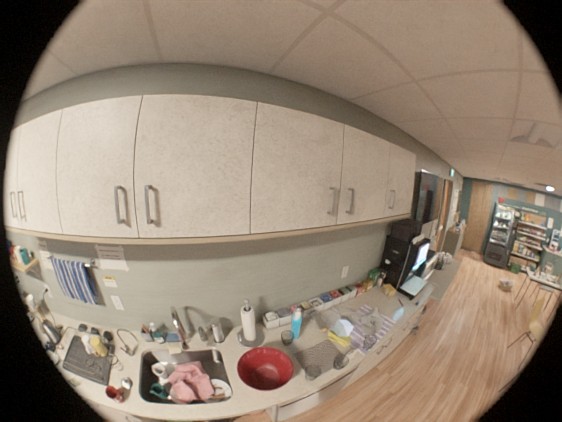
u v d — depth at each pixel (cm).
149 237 41.1
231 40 50.2
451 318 149.6
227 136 48.3
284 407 50.2
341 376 66.6
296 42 53.3
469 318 130.9
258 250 97.5
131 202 37.1
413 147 166.3
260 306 104.5
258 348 70.8
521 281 121.7
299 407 59.2
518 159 79.1
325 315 116.0
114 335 48.2
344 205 74.8
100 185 30.7
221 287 89.9
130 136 33.9
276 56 64.6
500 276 186.9
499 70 19.7
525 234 168.8
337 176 70.2
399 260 138.6
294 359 75.4
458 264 185.5
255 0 29.6
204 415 28.6
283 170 58.7
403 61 50.7
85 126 23.8
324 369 67.3
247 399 44.8
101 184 30.9
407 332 133.0
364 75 72.1
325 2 29.8
